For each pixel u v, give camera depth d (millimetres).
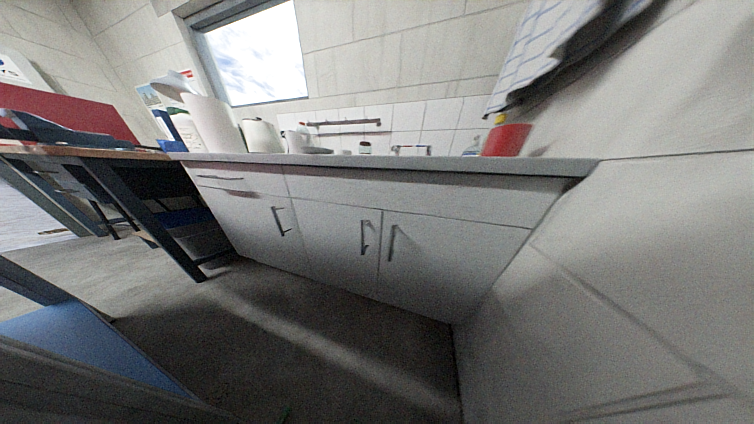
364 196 382
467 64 533
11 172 921
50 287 451
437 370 472
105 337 380
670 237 136
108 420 178
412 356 505
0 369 122
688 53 151
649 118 168
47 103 606
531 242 296
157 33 870
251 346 512
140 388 199
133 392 191
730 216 112
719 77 130
